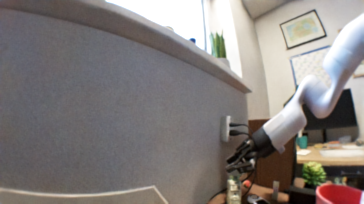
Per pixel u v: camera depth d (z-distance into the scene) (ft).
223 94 1.530
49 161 0.368
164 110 0.915
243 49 2.506
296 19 2.997
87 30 0.574
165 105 0.926
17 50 0.260
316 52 2.457
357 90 1.228
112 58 0.688
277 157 0.996
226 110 1.537
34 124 0.336
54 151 0.398
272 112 3.988
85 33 0.566
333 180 1.554
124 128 0.701
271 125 0.769
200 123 1.165
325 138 1.976
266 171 1.081
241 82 1.572
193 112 1.118
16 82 0.267
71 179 0.434
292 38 3.246
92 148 0.552
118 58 0.716
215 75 1.391
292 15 3.141
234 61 2.300
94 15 0.509
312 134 2.509
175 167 0.913
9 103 0.233
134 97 0.770
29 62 0.322
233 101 1.715
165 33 0.767
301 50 2.976
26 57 0.307
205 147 1.176
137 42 0.820
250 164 0.774
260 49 4.576
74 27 0.513
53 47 0.426
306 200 0.521
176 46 0.883
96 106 0.600
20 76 0.284
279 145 0.709
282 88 3.688
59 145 0.424
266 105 3.666
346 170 0.690
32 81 0.339
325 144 1.721
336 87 0.359
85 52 0.569
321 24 2.121
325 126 1.816
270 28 4.118
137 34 0.734
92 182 0.512
